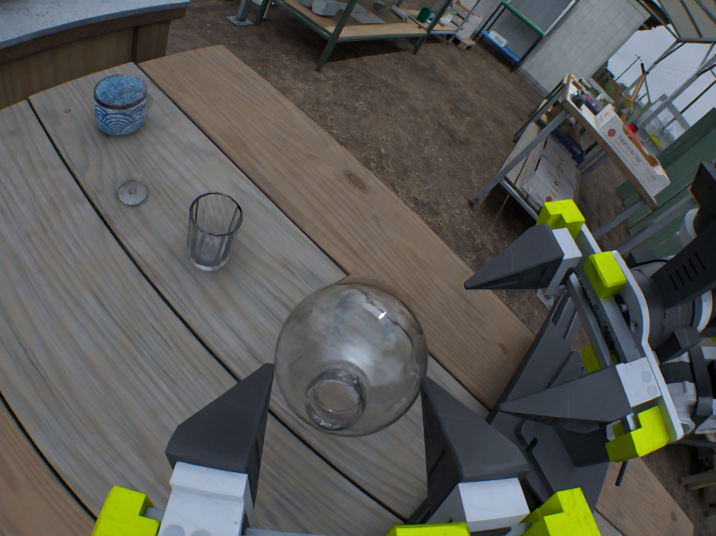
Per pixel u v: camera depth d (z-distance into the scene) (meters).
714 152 2.755
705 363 0.214
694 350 0.228
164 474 0.206
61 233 0.254
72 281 0.241
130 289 0.264
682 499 1.687
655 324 0.151
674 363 0.231
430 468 0.121
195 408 0.243
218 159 0.377
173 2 0.431
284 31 2.289
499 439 0.112
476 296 0.451
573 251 0.185
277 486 0.238
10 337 0.194
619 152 1.414
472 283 0.194
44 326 0.213
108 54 0.437
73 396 0.201
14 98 0.344
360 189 0.455
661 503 0.417
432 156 2.182
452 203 2.001
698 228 0.150
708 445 0.217
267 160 0.410
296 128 0.464
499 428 0.300
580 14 4.173
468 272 0.468
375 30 2.338
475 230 1.970
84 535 0.155
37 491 0.154
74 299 0.236
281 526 0.221
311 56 2.230
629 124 2.214
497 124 3.135
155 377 0.240
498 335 0.432
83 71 0.420
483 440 0.111
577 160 2.665
